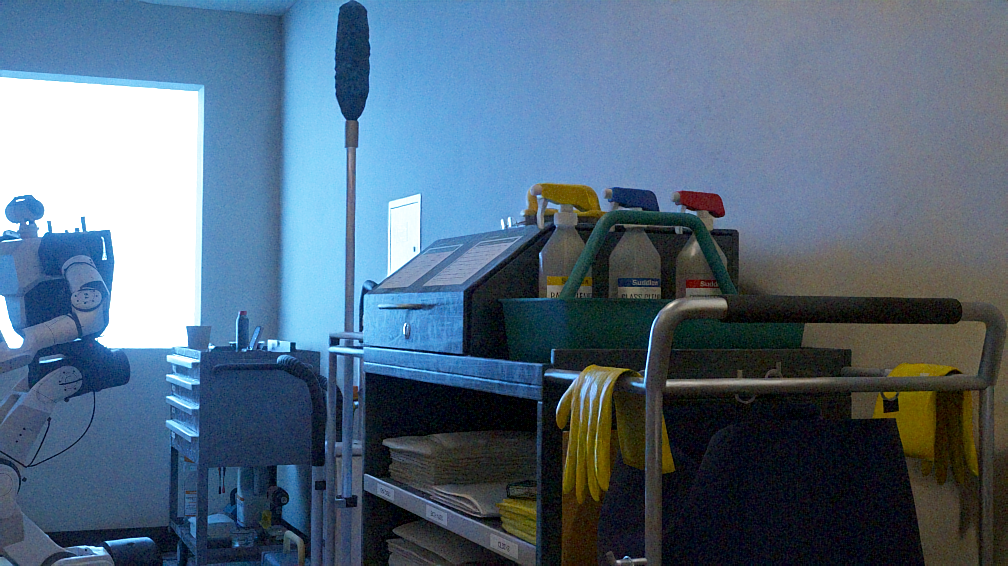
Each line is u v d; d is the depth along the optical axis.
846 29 2.038
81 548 3.955
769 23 2.240
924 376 1.596
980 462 1.627
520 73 3.289
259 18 5.977
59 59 5.645
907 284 1.892
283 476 5.787
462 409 2.590
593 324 1.781
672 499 1.623
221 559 4.722
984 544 1.620
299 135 5.618
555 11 3.092
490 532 1.882
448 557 2.244
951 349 1.803
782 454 1.541
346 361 2.853
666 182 2.570
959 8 1.801
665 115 2.579
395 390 2.539
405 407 2.546
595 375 1.557
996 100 1.731
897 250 1.914
